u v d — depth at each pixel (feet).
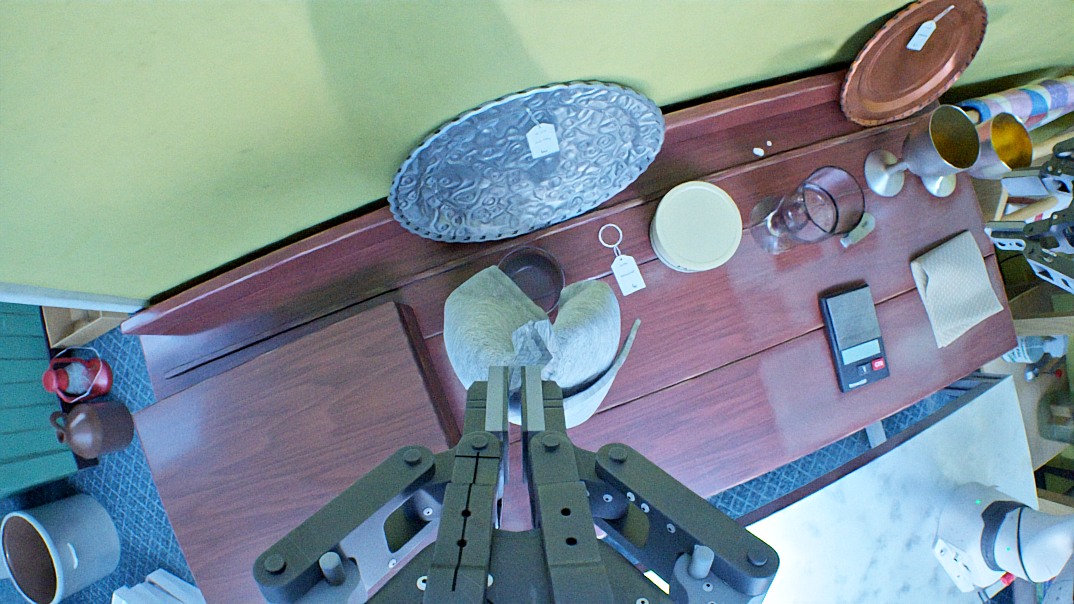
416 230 1.940
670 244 2.030
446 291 2.189
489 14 1.121
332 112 1.280
